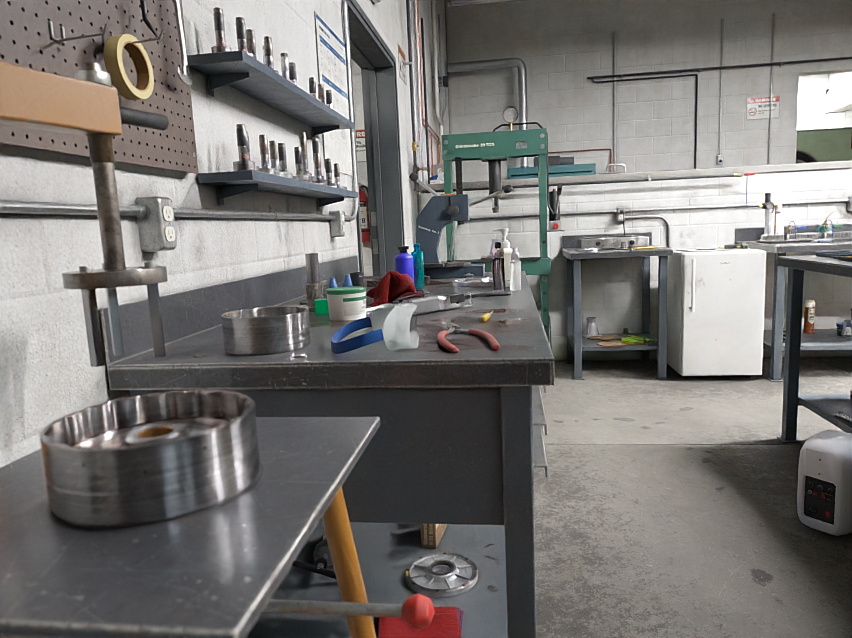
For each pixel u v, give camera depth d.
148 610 0.393
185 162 1.316
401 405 1.076
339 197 2.284
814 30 7.031
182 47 1.251
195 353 1.149
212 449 0.532
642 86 7.357
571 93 7.472
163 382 1.069
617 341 4.464
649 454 2.897
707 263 3.994
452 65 7.336
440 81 6.120
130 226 1.163
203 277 1.435
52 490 0.523
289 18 2.055
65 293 0.991
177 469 0.513
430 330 1.283
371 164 4.044
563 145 7.575
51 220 0.962
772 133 7.249
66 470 0.505
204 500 0.530
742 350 4.048
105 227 0.798
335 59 2.577
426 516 1.101
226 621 0.378
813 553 2.000
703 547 2.066
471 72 7.586
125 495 0.501
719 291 4.011
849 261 2.460
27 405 0.906
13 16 0.864
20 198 0.902
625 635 1.648
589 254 4.146
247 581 0.421
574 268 4.207
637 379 4.248
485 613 1.412
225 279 1.546
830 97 14.198
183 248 1.351
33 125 0.707
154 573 0.436
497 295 1.828
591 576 1.928
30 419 0.911
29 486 0.604
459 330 1.235
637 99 7.385
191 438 0.518
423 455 1.085
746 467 2.699
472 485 1.081
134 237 1.175
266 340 1.097
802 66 7.103
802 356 4.661
